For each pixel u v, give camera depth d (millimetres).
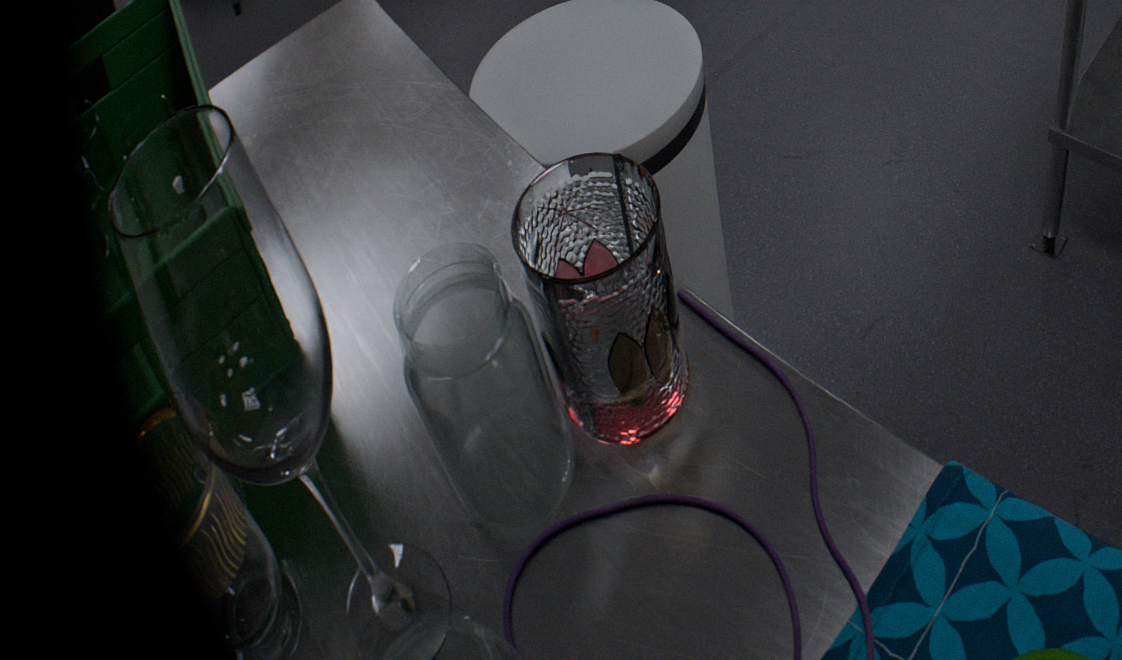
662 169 952
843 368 1536
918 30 2519
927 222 1876
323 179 478
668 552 326
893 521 354
